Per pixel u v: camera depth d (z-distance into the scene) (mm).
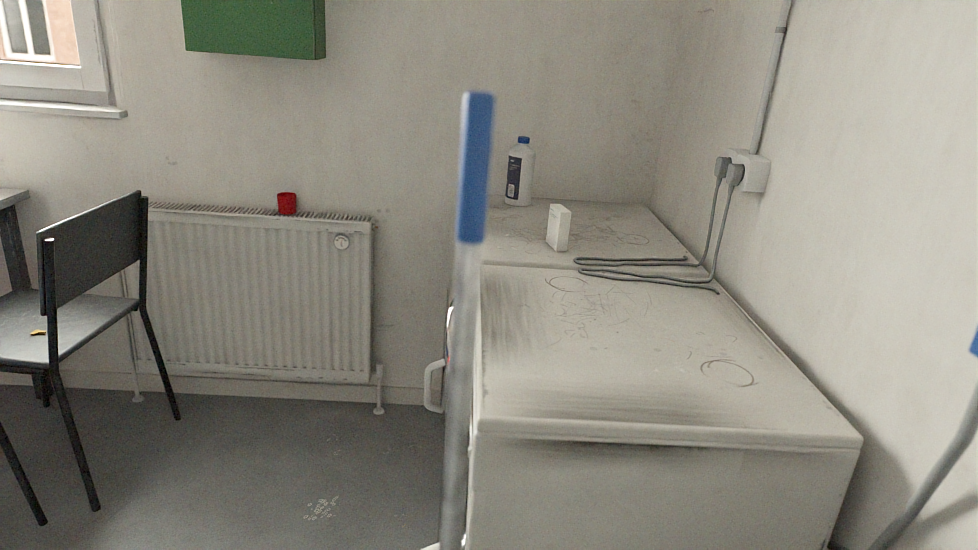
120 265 1855
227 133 2001
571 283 1352
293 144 2019
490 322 1148
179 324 2135
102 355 2282
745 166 1316
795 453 898
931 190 849
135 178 2048
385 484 1961
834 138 1080
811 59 1168
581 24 1905
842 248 1039
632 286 1362
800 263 1164
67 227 1581
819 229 1109
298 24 1747
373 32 1901
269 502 1853
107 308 1928
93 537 1688
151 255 2042
